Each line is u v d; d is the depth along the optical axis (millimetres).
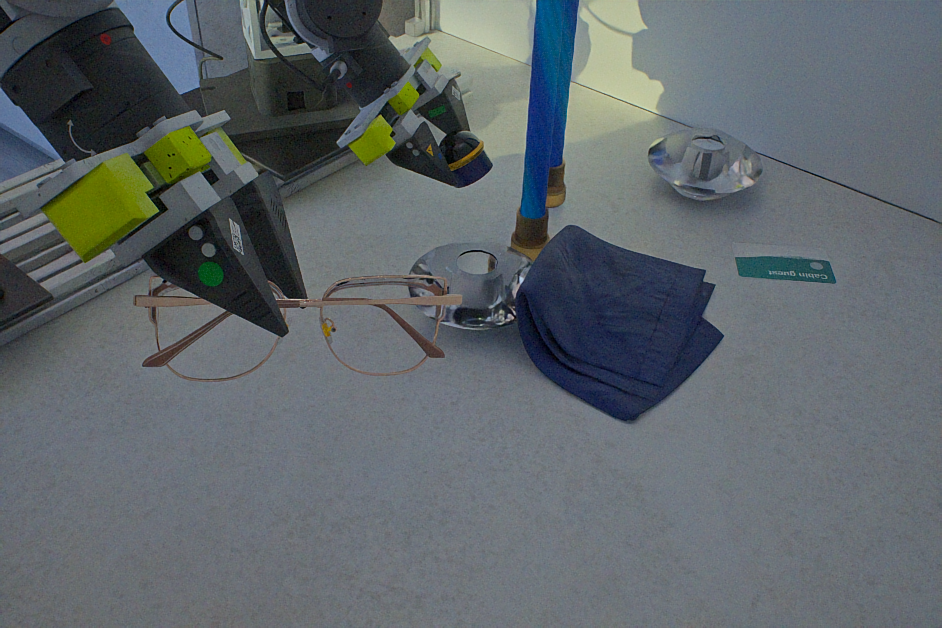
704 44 967
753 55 937
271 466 638
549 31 697
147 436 656
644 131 1016
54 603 553
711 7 942
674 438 668
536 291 704
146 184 325
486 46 1168
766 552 594
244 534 594
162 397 686
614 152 979
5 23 347
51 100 346
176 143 354
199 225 358
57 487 619
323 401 687
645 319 756
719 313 778
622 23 1020
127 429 661
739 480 640
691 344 742
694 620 555
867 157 909
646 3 989
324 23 654
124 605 553
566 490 629
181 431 661
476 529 602
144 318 754
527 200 795
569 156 970
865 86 877
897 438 674
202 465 637
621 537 600
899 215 900
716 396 702
